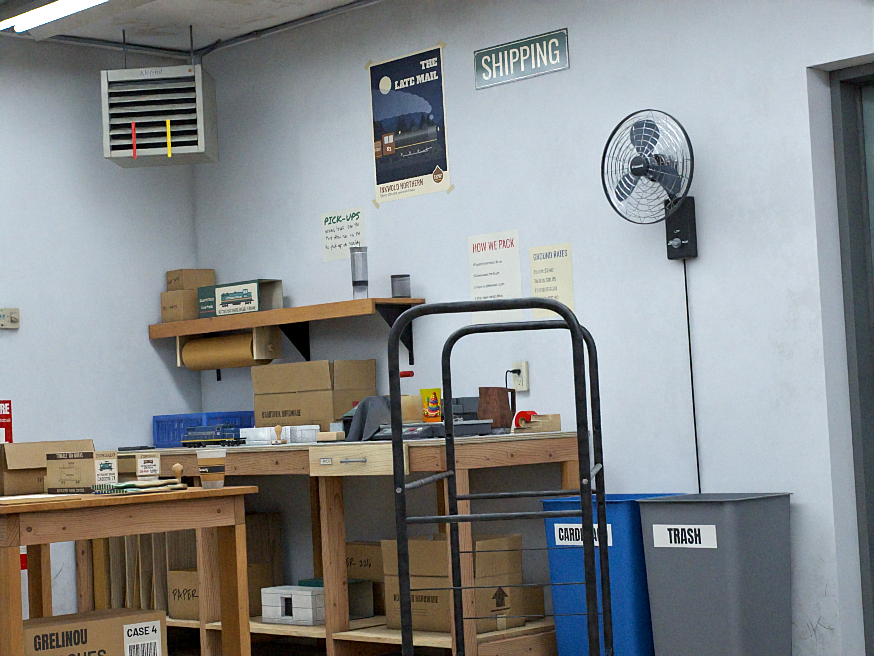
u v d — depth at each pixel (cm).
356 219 764.1
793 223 605.7
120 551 780.5
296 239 792.8
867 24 585.2
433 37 730.7
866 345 608.8
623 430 658.8
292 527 794.5
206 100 768.6
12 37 783.7
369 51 758.5
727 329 625.2
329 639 662.9
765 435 613.7
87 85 809.6
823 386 597.1
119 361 810.8
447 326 724.7
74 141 802.4
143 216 826.1
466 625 617.5
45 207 789.2
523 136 694.8
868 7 585.0
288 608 715.2
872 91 612.9
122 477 538.0
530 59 691.7
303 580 725.4
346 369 736.9
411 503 739.7
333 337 774.9
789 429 606.7
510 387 699.6
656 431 647.7
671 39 643.0
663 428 645.4
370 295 757.9
